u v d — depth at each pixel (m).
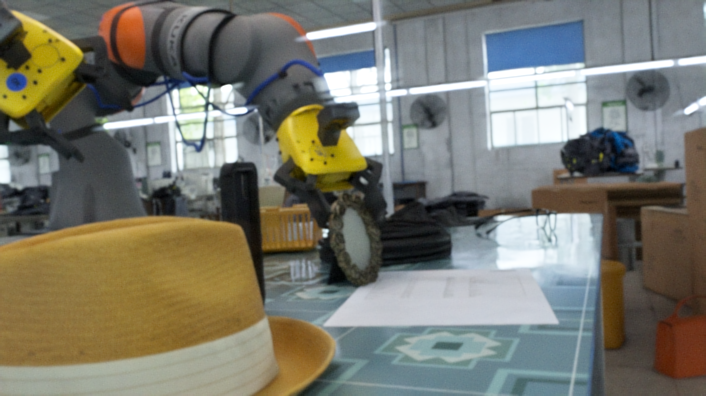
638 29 10.814
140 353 0.339
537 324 0.526
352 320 0.582
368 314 0.602
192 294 0.366
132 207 1.494
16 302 0.331
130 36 1.076
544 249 0.980
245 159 14.266
